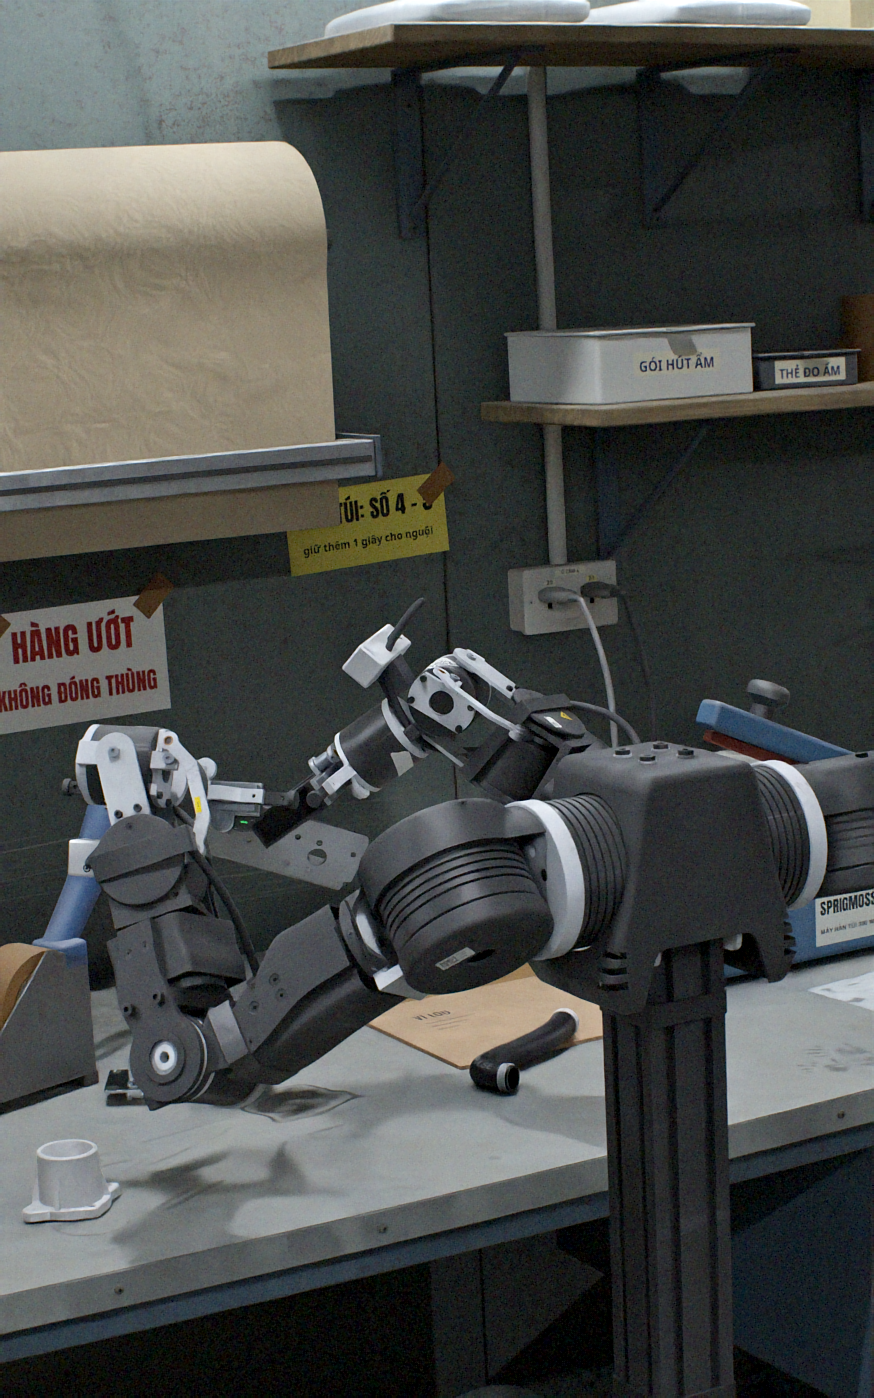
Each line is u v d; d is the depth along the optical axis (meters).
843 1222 2.339
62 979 2.322
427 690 2.068
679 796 1.691
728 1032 2.428
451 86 2.793
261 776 2.789
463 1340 3.007
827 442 3.097
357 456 2.512
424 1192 2.046
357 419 2.790
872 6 2.735
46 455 2.387
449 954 1.639
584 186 2.890
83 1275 1.899
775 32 2.630
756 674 3.088
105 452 2.415
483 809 1.664
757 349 3.031
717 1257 1.788
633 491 2.972
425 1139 2.172
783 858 1.746
